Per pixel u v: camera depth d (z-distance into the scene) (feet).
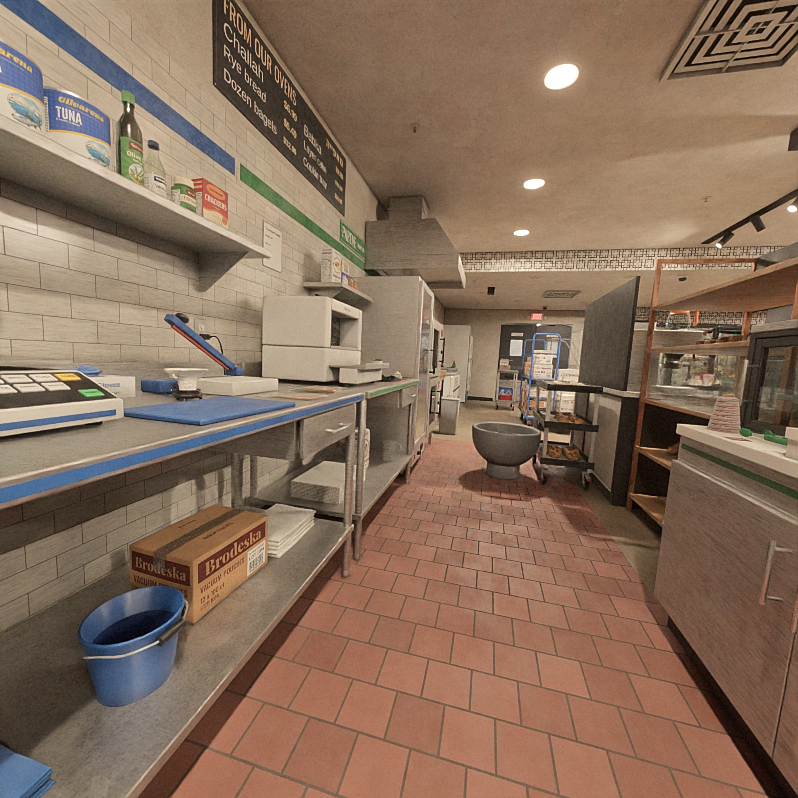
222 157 5.484
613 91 7.144
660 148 8.898
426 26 5.951
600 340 10.840
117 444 1.919
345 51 6.520
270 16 5.912
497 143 9.026
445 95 7.479
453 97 7.525
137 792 2.162
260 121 6.297
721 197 11.211
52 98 2.904
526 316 30.634
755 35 5.694
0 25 3.013
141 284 4.385
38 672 2.853
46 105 2.903
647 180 10.426
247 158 6.032
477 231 15.182
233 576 3.886
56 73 3.409
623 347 8.932
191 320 5.155
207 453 5.647
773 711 2.870
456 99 7.578
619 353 9.175
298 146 7.513
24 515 3.422
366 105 7.896
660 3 5.389
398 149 9.501
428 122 8.358
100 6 3.728
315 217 8.405
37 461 1.587
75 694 2.690
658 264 8.140
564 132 8.472
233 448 3.880
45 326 3.473
